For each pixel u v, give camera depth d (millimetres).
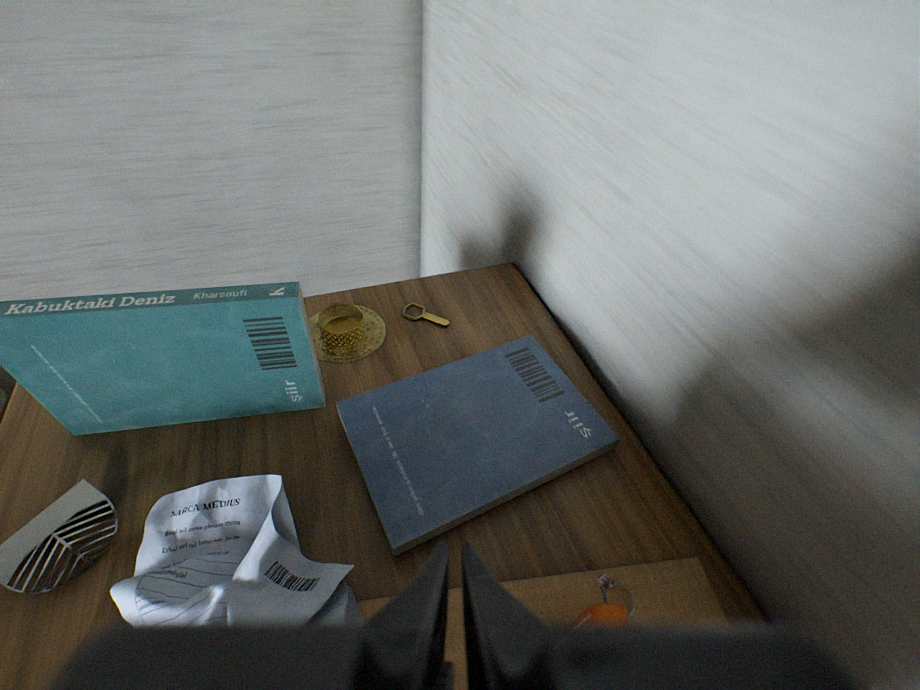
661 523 319
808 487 243
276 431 351
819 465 235
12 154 610
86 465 322
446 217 742
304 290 927
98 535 290
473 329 443
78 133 618
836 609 242
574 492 331
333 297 463
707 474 310
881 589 218
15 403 354
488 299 475
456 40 562
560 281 443
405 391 366
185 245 778
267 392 343
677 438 331
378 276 966
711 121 254
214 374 318
